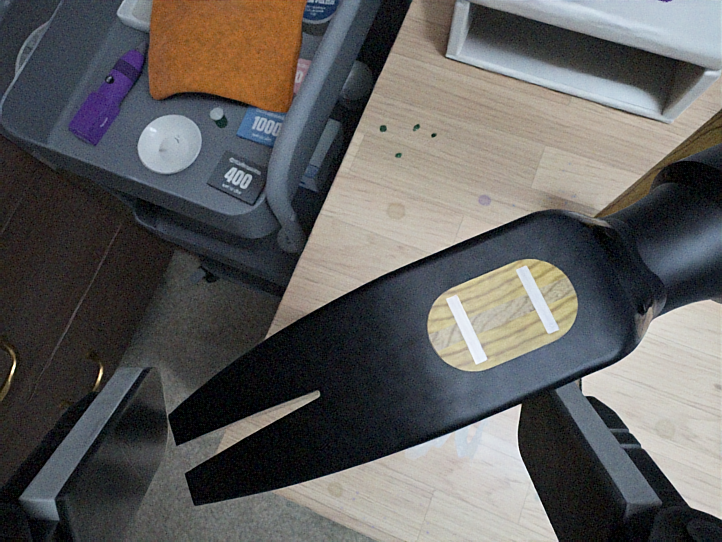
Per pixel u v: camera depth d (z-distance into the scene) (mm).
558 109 439
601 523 77
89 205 783
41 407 849
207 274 1171
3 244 657
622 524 74
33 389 818
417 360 71
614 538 75
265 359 82
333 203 431
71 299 823
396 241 419
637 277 77
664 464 366
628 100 427
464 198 425
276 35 577
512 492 368
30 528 72
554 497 94
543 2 364
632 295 74
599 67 436
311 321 77
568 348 70
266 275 764
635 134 429
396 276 74
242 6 573
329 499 375
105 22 602
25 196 662
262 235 533
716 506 358
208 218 514
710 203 81
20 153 632
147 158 556
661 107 424
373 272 414
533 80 440
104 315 926
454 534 364
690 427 371
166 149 565
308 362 77
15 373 699
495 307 72
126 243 910
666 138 426
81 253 805
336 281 415
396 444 71
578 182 422
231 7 571
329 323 76
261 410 83
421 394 70
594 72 436
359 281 413
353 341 74
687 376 379
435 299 73
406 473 376
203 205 471
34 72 536
